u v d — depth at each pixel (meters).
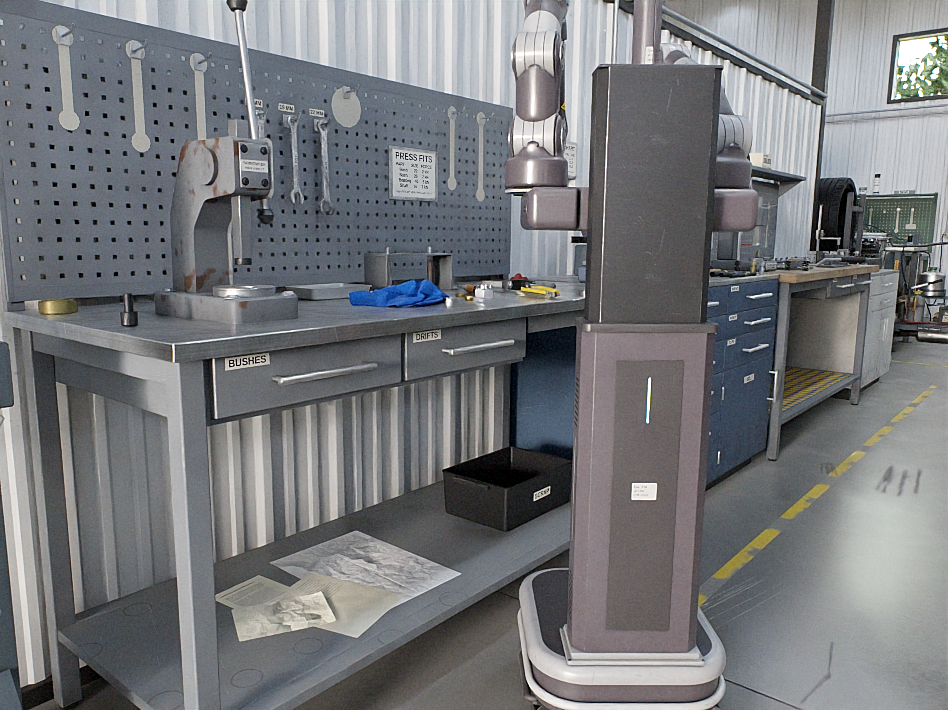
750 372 3.230
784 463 3.549
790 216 5.379
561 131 1.491
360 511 2.342
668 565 1.405
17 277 1.515
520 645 1.815
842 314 4.908
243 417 1.272
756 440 3.394
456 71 2.509
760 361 3.315
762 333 3.294
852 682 1.803
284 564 1.960
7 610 1.197
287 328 1.290
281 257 2.002
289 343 1.262
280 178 1.972
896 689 1.777
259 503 2.101
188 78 1.747
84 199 1.598
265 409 1.305
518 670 1.839
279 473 2.153
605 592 1.415
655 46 1.369
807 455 3.683
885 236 7.353
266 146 1.383
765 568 2.420
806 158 5.514
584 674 1.420
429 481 2.663
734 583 2.313
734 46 4.188
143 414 1.815
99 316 1.444
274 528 2.161
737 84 4.400
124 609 1.719
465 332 1.673
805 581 2.331
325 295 1.843
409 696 1.732
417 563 1.974
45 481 1.575
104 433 1.743
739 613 2.129
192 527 1.198
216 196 1.389
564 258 3.185
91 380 1.460
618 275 1.332
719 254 3.762
